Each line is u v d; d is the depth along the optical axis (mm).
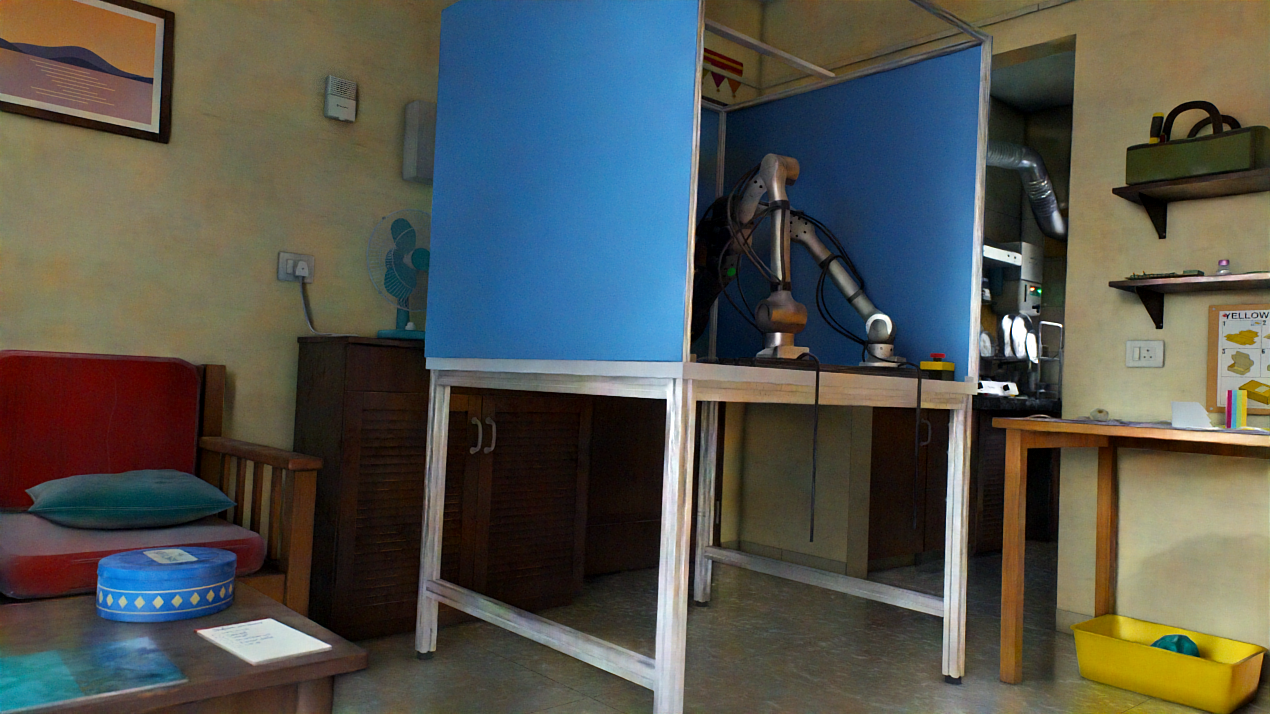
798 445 4108
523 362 2238
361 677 2386
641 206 1931
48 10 2461
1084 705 2452
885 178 2874
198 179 2713
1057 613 3225
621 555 3836
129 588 1333
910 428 4260
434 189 2606
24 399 2291
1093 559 3152
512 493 3023
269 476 2857
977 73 2664
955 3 3655
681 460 1834
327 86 2953
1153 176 2834
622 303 1960
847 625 3146
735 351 3305
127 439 2443
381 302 3100
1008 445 2636
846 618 3243
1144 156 2854
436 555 2571
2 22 2395
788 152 3172
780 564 3033
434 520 2566
